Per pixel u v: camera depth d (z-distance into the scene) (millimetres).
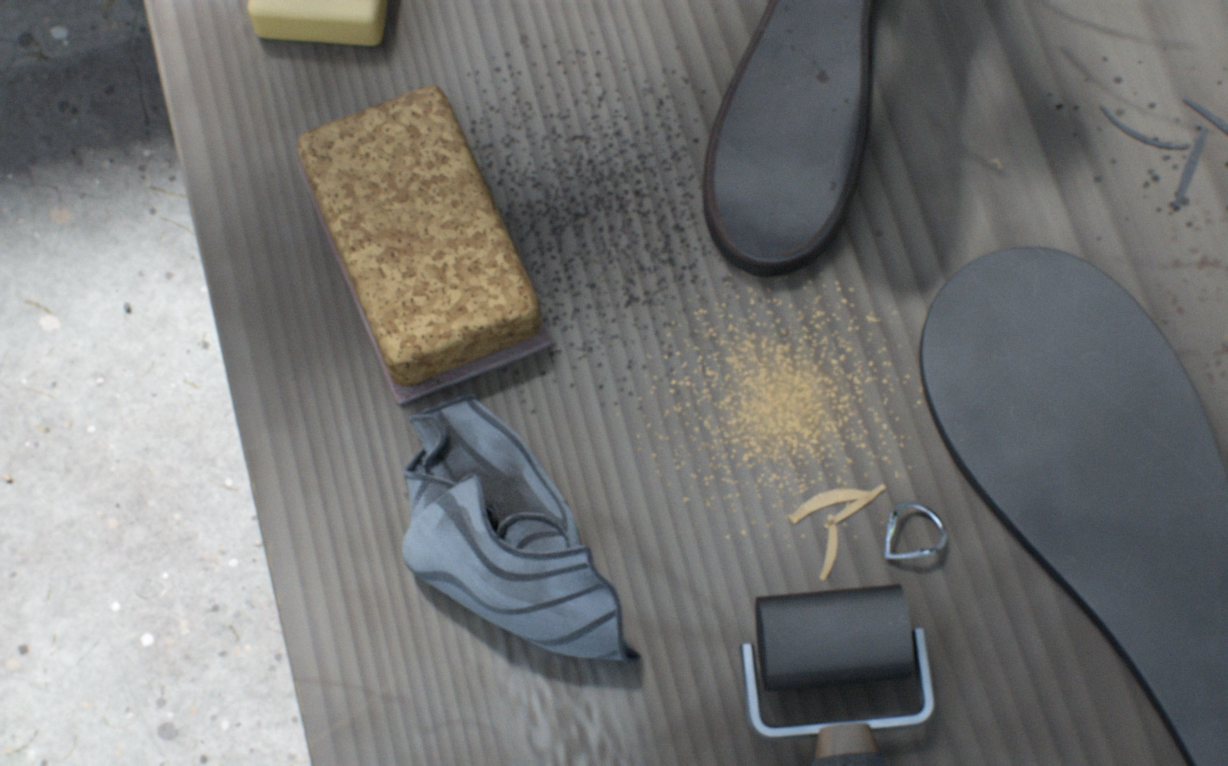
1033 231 745
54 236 1615
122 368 1574
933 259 742
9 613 1505
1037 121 762
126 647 1495
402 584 701
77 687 1484
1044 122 761
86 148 1643
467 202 717
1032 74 769
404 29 779
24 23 1685
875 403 722
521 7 782
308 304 739
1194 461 704
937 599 696
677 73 771
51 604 1507
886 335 731
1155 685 676
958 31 776
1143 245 743
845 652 660
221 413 1559
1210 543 693
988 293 727
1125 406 711
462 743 681
